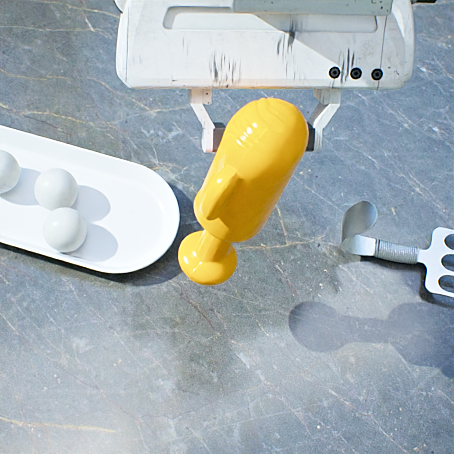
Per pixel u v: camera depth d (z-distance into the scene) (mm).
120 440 779
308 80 653
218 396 803
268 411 800
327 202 892
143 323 825
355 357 828
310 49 646
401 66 658
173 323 828
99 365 805
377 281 861
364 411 807
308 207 888
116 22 962
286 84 652
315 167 907
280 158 614
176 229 845
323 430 797
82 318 822
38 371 798
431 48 982
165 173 891
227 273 743
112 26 959
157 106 922
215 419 794
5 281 831
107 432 781
